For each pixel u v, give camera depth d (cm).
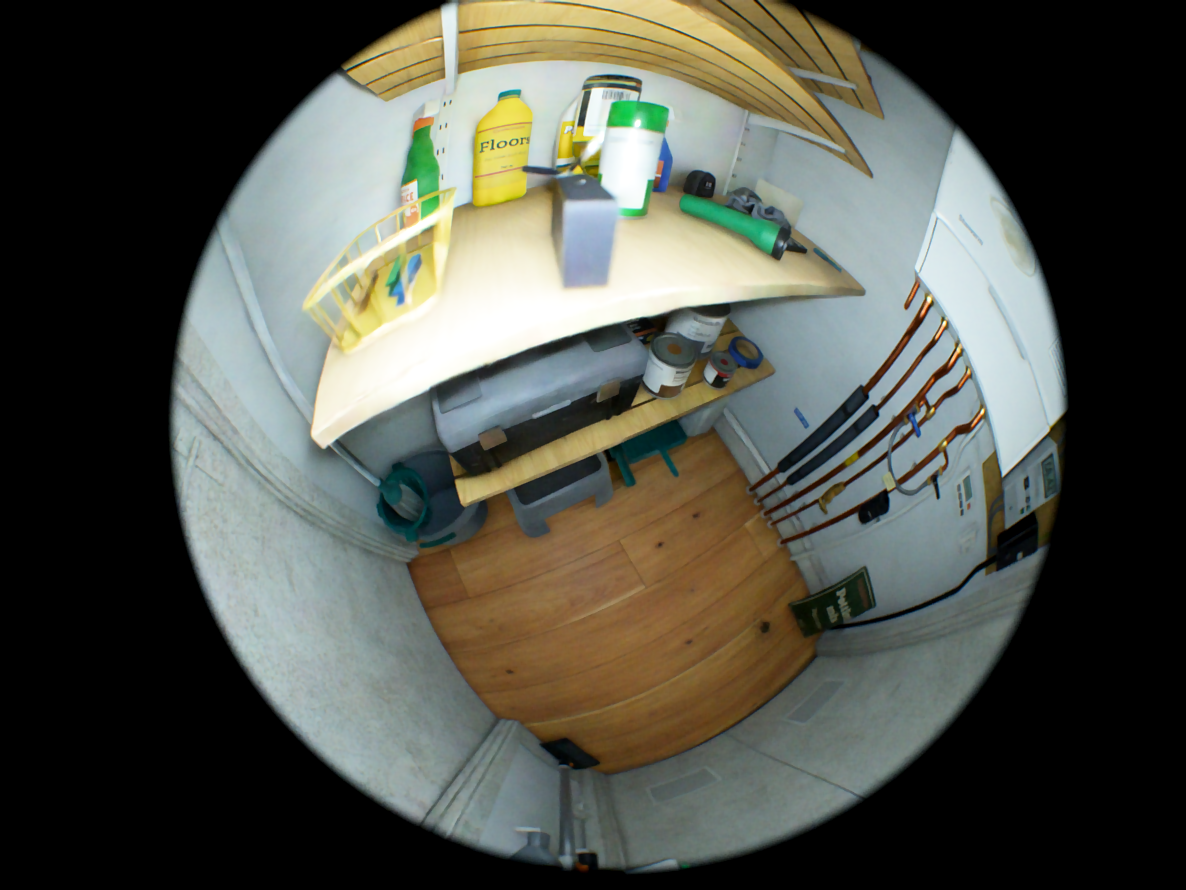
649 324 75.3
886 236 25.4
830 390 66.1
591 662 69.3
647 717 55.2
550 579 84.4
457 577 77.8
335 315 28.4
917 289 22.7
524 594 80.0
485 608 74.1
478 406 41.7
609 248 15.0
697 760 27.6
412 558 76.4
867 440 56.7
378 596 43.0
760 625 79.2
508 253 19.9
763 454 102.2
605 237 14.3
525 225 23.6
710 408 101.2
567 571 86.8
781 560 94.6
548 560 87.8
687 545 96.2
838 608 60.0
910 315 30.5
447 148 18.1
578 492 82.6
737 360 79.6
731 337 86.2
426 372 13.6
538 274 18.2
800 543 90.0
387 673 19.5
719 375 69.0
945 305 9.9
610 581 86.8
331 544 32.3
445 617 67.7
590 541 93.4
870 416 50.0
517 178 26.6
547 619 76.4
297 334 20.2
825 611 64.5
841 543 67.1
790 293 26.3
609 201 12.3
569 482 80.7
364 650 18.5
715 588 88.0
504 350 15.9
